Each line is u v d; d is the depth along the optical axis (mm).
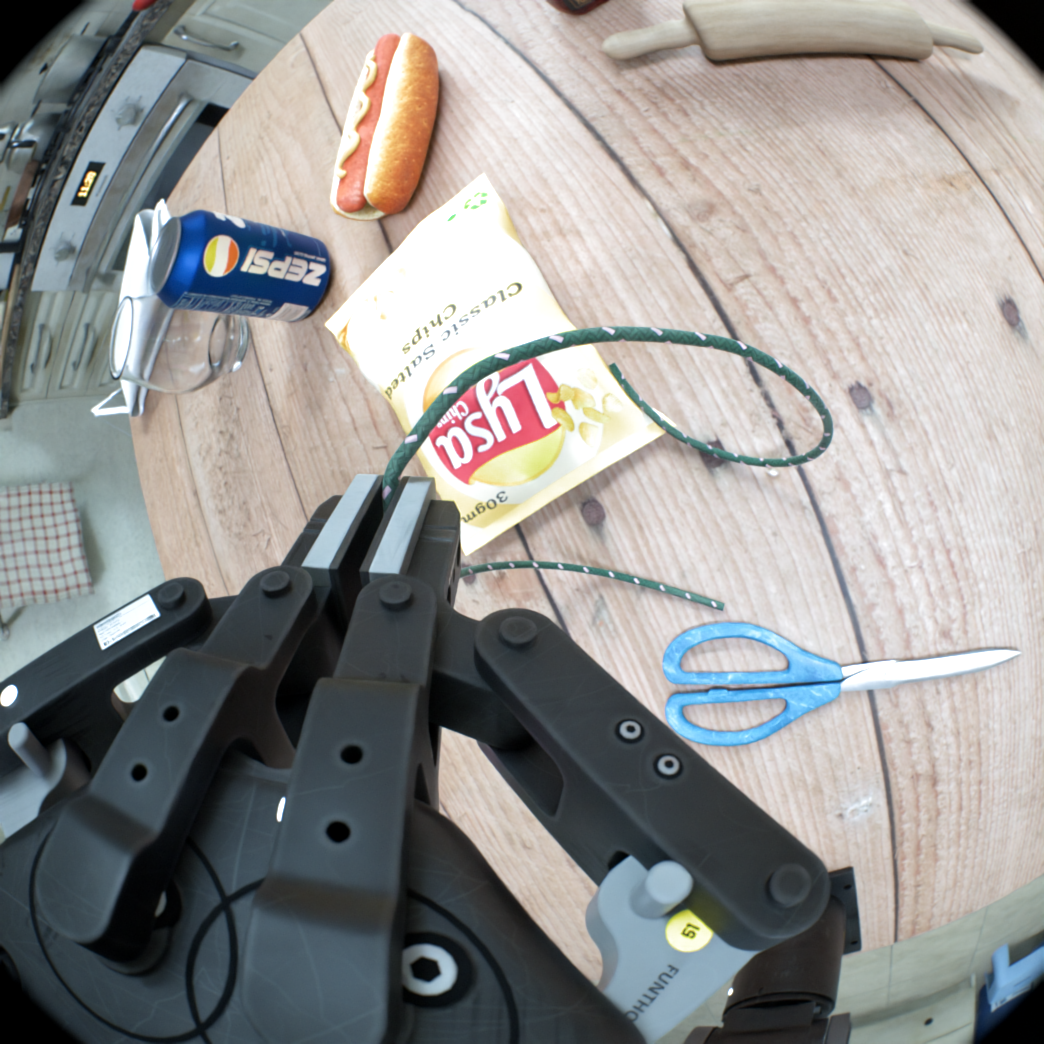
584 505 242
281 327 328
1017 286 122
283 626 66
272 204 323
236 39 410
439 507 106
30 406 885
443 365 218
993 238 122
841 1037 86
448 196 249
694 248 197
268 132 322
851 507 184
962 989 509
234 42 413
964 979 551
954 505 160
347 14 264
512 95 219
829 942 159
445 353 215
